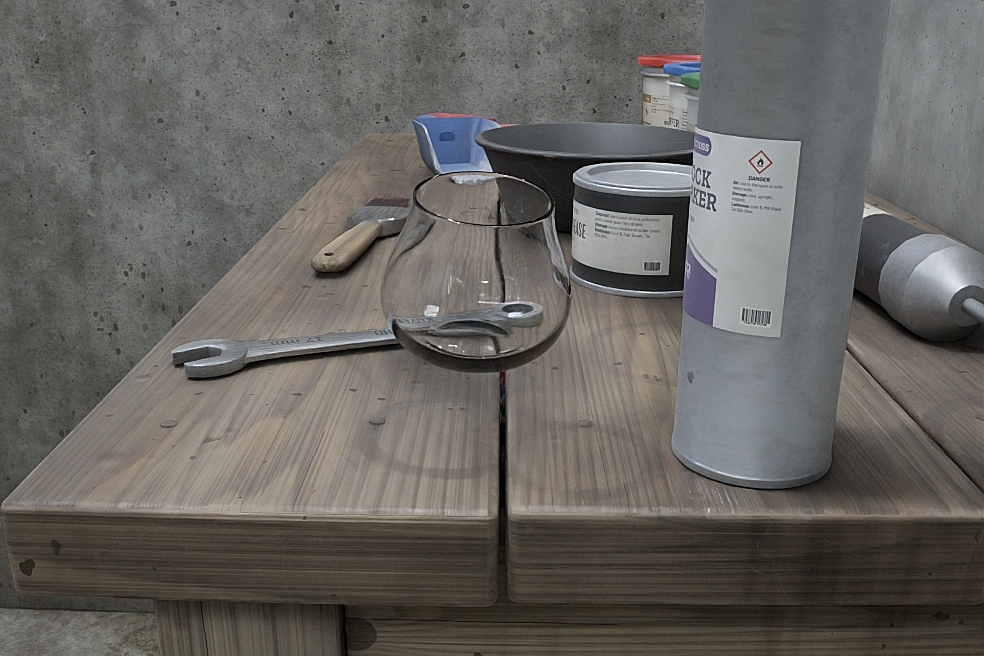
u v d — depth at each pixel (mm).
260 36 1380
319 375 495
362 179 1026
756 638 441
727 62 343
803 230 347
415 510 367
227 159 1439
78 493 375
